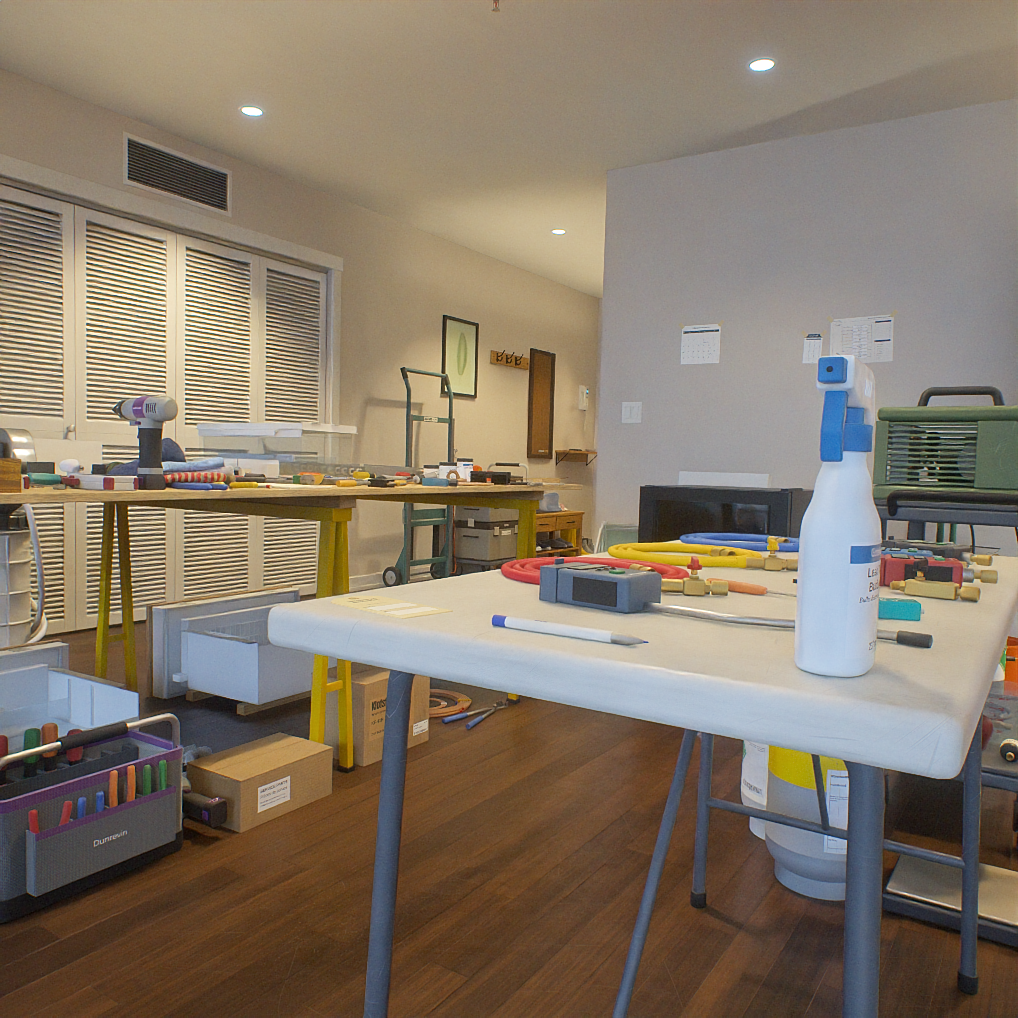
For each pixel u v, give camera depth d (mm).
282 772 2101
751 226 4324
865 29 3158
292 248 5069
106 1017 1338
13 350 3824
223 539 4855
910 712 508
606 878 1832
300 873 1817
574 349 8055
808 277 4183
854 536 570
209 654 3027
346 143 4449
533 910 1693
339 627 750
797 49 3322
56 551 4051
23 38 3407
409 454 5746
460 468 3288
